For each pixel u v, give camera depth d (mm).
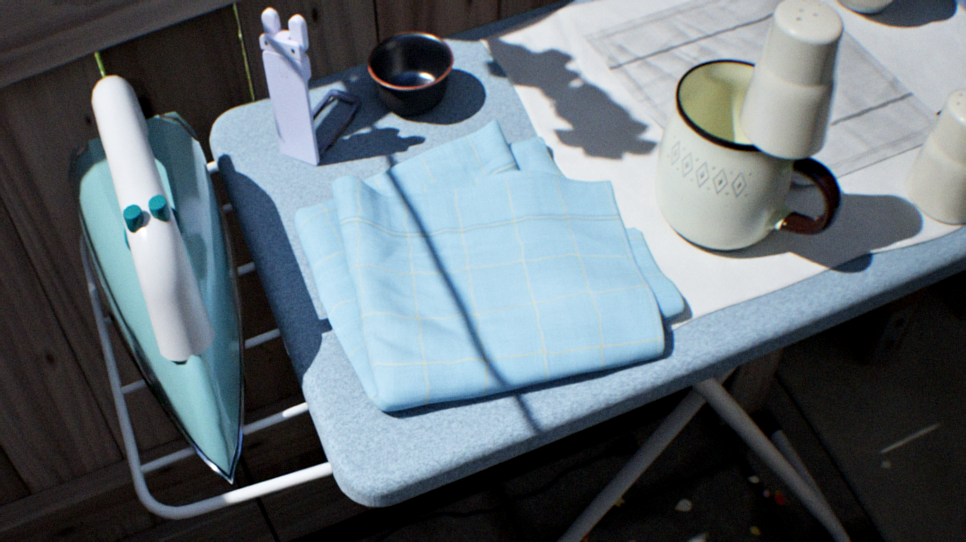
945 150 606
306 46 682
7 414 1222
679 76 754
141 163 607
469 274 657
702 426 1590
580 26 806
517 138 744
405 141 761
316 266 690
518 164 715
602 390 614
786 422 1566
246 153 782
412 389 611
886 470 1488
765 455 1120
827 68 521
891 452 1502
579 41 796
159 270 582
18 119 925
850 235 645
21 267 1060
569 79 772
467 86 785
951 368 1562
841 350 1620
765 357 1460
